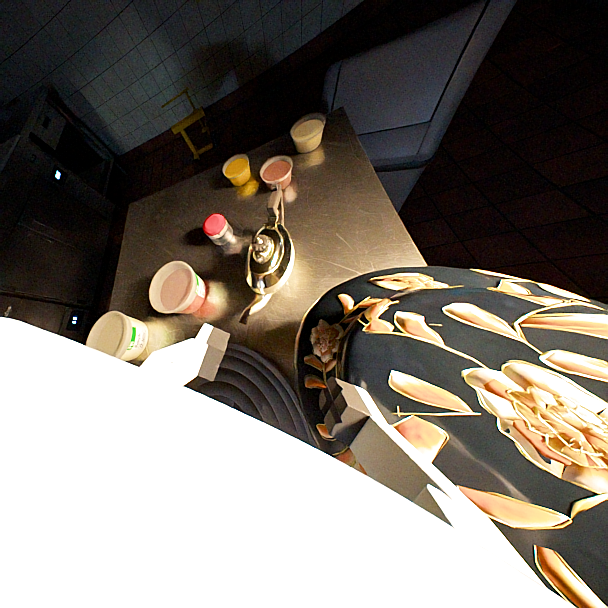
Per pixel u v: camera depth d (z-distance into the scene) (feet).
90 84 6.992
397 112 2.127
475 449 0.328
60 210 5.837
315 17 6.136
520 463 0.316
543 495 0.306
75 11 5.864
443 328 0.383
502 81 4.297
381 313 0.427
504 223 3.443
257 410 0.961
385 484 0.251
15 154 5.268
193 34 6.153
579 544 0.294
